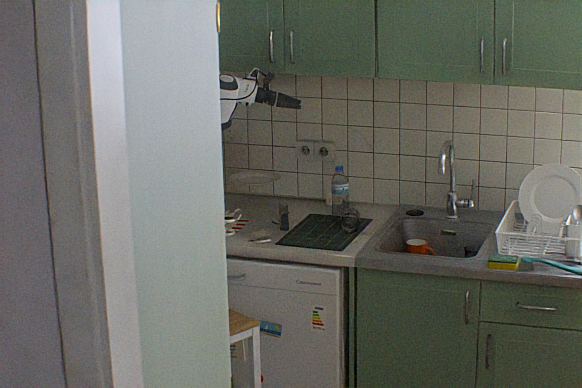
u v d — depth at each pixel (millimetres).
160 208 2145
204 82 2287
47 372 1953
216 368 2469
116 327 1902
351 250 3857
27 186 1853
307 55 3935
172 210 2195
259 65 4005
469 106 4124
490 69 3733
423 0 3741
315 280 3872
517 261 3651
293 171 4434
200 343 2375
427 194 4277
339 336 3913
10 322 1949
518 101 4057
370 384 3937
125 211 1902
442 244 4177
